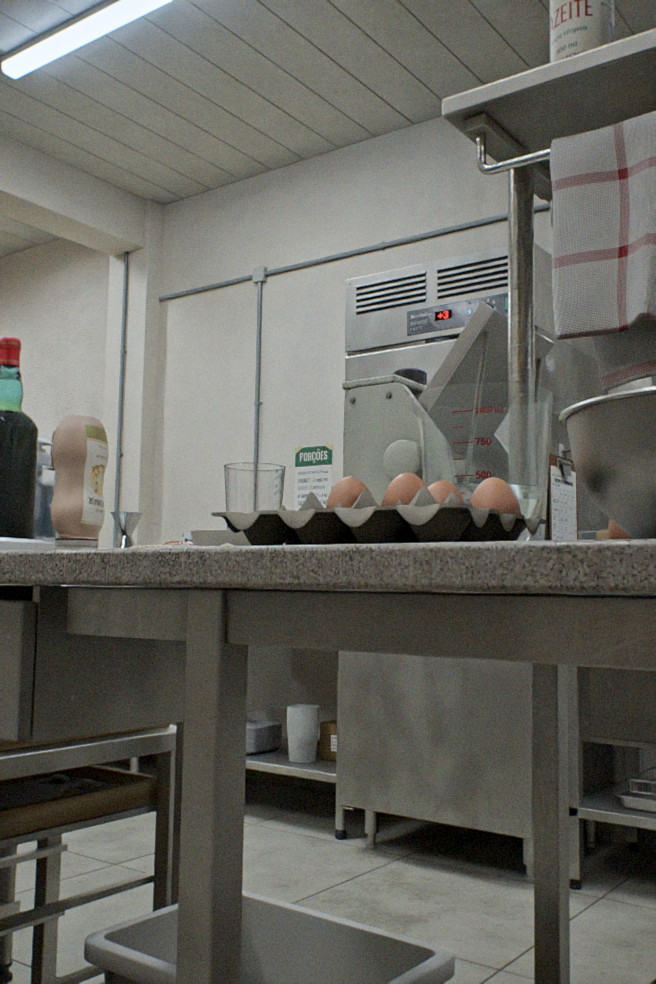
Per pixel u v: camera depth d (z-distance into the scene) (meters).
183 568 0.704
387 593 0.670
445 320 3.072
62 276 5.478
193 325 4.801
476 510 0.638
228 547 0.682
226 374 4.633
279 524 0.709
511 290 1.016
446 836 3.357
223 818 0.746
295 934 1.492
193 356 4.781
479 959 2.237
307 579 0.634
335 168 4.344
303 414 4.324
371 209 4.200
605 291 0.856
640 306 0.808
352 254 4.219
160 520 4.814
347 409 1.366
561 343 3.090
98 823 1.671
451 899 2.671
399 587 0.592
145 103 3.966
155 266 4.949
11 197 4.317
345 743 3.153
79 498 1.126
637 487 0.558
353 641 0.683
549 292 3.027
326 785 4.057
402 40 3.482
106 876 2.830
